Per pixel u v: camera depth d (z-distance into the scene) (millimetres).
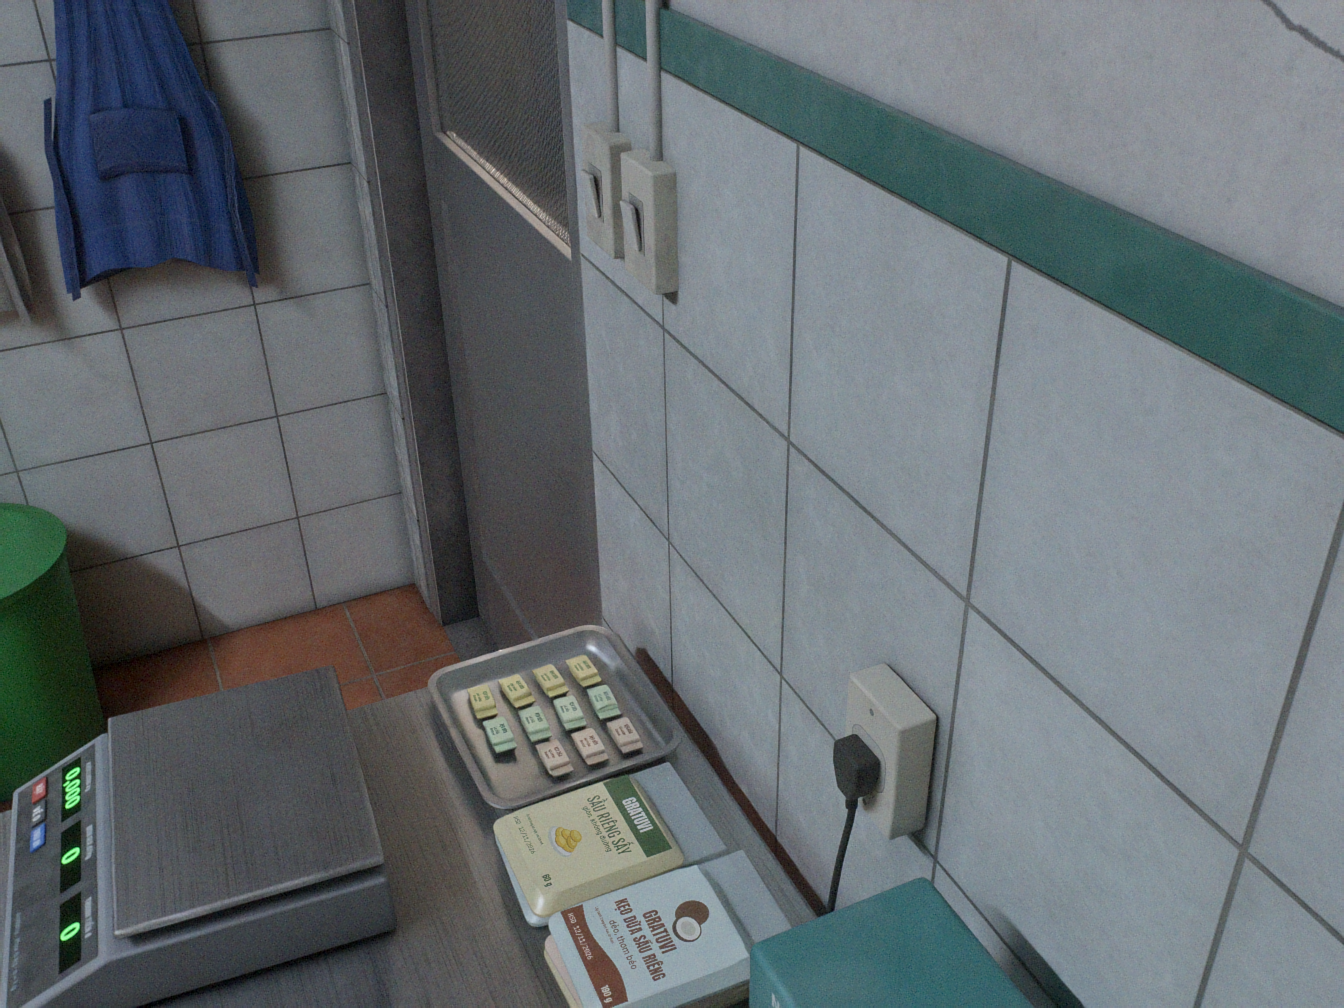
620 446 1488
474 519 2757
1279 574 636
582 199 1407
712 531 1295
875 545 999
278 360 2679
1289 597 634
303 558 2924
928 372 875
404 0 2256
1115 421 718
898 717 969
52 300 2437
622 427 1466
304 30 2399
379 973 1168
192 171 2370
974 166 777
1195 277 640
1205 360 647
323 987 1156
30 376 2486
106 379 2549
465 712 1459
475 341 2429
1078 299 721
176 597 2837
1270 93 586
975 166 776
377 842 1170
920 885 896
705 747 1471
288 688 1350
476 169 2123
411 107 2358
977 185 779
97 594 2756
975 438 844
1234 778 700
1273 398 614
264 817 1198
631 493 1493
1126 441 713
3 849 1300
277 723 1305
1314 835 657
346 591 3013
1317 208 579
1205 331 642
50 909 1169
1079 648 797
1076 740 822
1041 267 743
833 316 973
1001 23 740
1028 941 934
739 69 1014
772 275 1047
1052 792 861
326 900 1149
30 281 2405
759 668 1270
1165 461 690
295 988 1156
